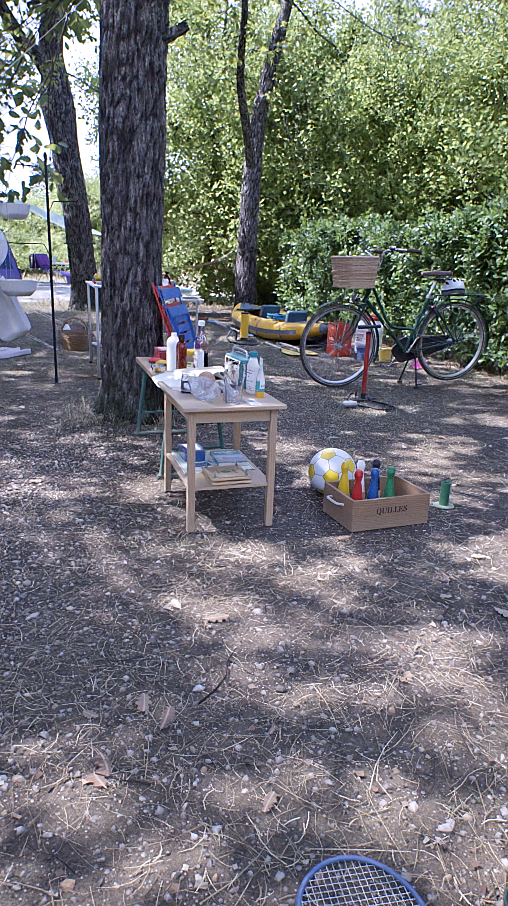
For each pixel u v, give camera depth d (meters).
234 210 13.742
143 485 3.059
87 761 1.386
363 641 1.860
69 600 2.029
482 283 6.518
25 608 1.975
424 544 2.522
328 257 9.875
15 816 1.241
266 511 2.611
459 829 1.252
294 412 4.647
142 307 4.056
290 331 8.277
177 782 1.339
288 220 12.915
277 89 12.126
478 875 1.159
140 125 3.780
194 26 11.391
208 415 2.433
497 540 2.578
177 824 1.241
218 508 2.809
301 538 2.533
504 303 6.162
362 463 2.723
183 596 2.073
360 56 12.531
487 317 6.832
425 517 2.708
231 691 1.625
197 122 13.240
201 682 1.649
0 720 1.498
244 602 2.049
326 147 12.353
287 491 3.035
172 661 1.730
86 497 2.879
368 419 4.527
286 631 1.896
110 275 4.032
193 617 1.945
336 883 1.120
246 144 11.468
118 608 1.987
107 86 3.741
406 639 1.879
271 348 8.037
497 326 6.217
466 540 2.570
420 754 1.439
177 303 4.333
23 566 2.240
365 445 3.871
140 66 3.698
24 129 5.396
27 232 31.100
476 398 5.382
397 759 1.422
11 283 4.913
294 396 5.218
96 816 1.248
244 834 1.224
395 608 2.032
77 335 7.561
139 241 3.947
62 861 1.148
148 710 1.537
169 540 2.480
